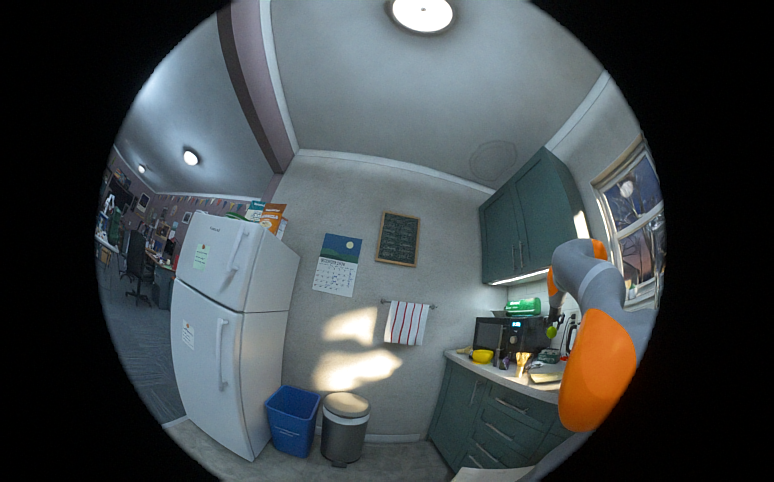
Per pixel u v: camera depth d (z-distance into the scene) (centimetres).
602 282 12.6
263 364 66.1
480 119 91.6
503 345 74.8
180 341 37.0
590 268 18.2
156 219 204.1
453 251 133.9
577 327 39.6
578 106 35.2
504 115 80.5
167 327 91.0
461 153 127.4
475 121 94.7
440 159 139.9
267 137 98.6
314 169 145.2
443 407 84.4
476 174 145.4
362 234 130.3
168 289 137.5
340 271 119.7
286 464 30.5
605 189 40.6
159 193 225.6
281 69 65.8
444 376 100.7
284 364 93.8
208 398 30.4
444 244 134.9
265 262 70.4
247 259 56.8
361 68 72.1
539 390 27.9
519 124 81.3
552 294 55.0
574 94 29.9
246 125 110.6
